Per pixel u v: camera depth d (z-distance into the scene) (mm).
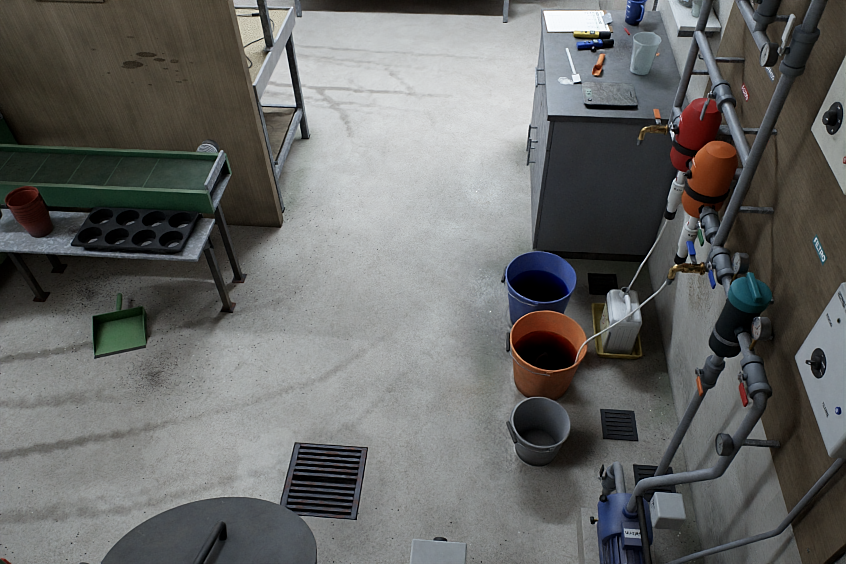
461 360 3006
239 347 3071
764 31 1806
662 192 3056
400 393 2892
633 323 2844
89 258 3473
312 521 2516
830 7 1670
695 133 2248
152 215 2728
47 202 2768
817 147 1698
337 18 5218
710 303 2464
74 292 3312
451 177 3881
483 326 3135
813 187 1708
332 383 2932
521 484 2604
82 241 2653
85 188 2693
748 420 1734
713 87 2092
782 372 1824
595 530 2358
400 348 3055
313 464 2677
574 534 2470
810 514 1639
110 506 2567
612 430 2757
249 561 1173
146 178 2766
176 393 2908
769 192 1965
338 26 5130
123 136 3250
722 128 2299
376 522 2510
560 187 3084
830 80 1652
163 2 2734
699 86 2721
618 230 3245
